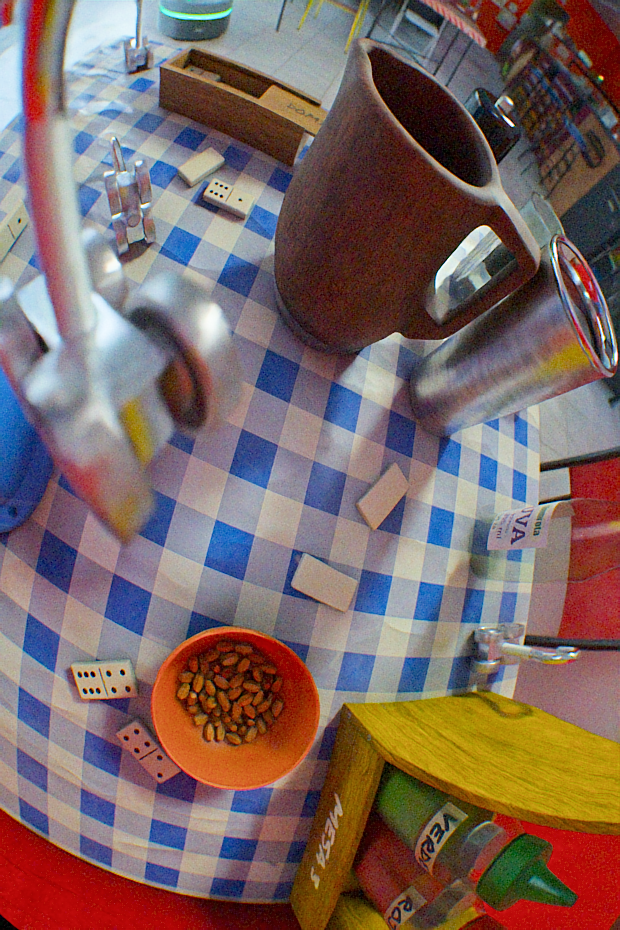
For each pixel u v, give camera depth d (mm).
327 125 162
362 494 253
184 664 155
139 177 192
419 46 2997
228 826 115
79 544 161
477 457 311
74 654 131
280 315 275
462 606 252
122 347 51
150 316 54
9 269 185
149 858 71
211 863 90
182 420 61
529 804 60
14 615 117
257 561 207
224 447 225
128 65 294
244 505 217
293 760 132
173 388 55
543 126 3039
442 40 3712
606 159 1990
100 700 126
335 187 162
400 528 256
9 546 133
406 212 150
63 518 161
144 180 195
